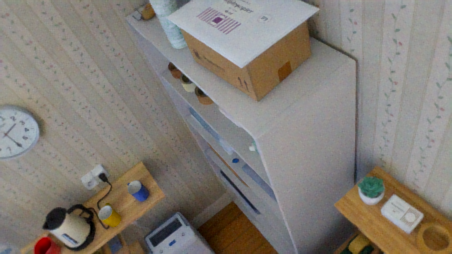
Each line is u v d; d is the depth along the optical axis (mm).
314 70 953
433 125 854
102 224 1780
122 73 1621
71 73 1475
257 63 857
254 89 900
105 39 1482
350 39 922
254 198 1892
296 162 1051
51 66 1407
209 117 1419
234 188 2240
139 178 1911
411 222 1033
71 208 1645
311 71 953
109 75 1587
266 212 1822
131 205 1814
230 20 909
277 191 1083
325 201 1378
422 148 949
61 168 1706
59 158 1668
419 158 989
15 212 1682
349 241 1513
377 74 918
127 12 1473
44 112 1497
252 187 1553
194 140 2165
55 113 1530
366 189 1109
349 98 1028
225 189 2669
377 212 1125
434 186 1010
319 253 1746
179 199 2404
